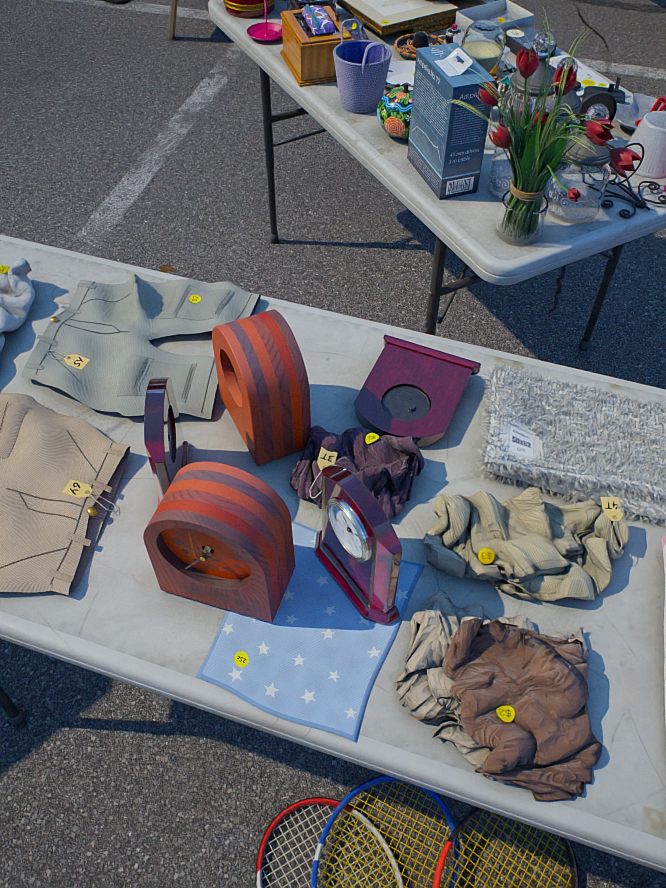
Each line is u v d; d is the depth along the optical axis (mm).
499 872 1491
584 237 1635
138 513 1175
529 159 1470
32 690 1756
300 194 3038
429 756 950
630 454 1206
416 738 964
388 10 2249
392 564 959
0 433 1232
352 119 1940
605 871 1535
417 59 1645
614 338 2527
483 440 1207
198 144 3268
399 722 976
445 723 958
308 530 1156
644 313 2608
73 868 1528
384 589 1008
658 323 2576
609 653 1039
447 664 976
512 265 1573
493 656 998
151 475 1221
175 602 1080
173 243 2827
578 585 1061
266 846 1557
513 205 1574
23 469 1190
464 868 1482
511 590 1075
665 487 1154
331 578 1106
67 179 3088
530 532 1124
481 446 1266
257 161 3188
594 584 1090
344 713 981
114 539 1145
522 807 916
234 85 3605
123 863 1534
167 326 1410
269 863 1525
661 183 1770
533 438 1217
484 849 1557
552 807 914
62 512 1146
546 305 2629
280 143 2563
